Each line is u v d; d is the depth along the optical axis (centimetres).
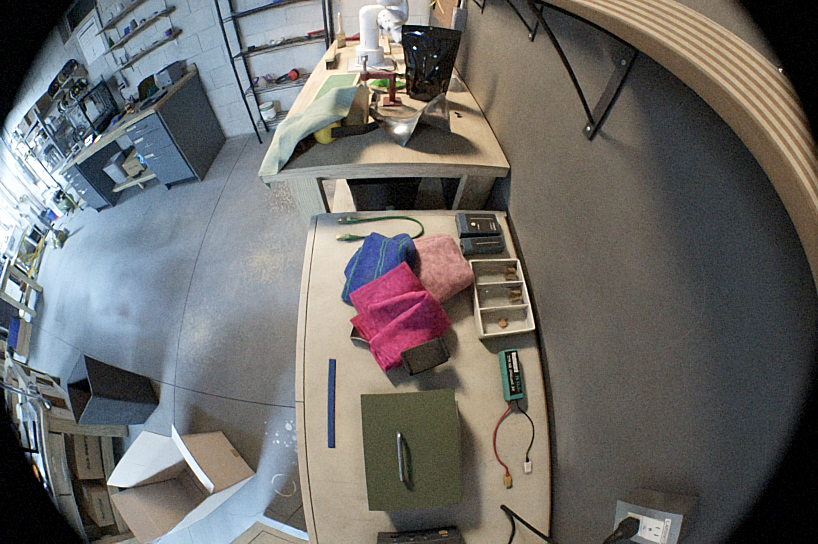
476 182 71.5
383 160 59.2
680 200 17.4
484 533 30.5
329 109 54.1
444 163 60.0
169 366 106.1
